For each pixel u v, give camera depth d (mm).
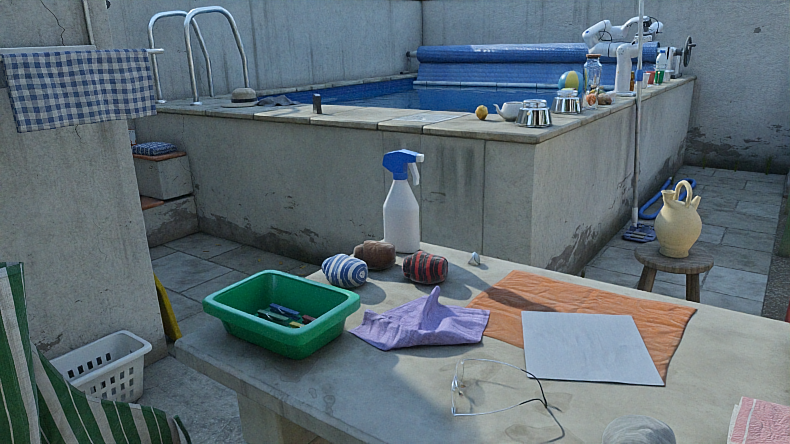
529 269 1200
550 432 702
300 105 3624
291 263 3381
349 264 1116
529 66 5838
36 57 1381
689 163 5559
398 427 721
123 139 2088
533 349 887
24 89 1374
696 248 2296
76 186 1976
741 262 3183
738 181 4917
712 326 942
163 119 3900
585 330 939
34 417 609
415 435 705
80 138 1960
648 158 4160
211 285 3103
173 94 4374
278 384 821
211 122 3574
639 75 3401
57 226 1945
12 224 1827
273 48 5114
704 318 969
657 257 2217
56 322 1996
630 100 3386
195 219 3963
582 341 906
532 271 1189
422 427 720
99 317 2127
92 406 714
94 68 1504
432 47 6449
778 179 4944
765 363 830
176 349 951
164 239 3787
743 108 5152
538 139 2267
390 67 6581
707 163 5461
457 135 2485
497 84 5955
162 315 2454
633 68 5231
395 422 731
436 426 721
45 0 1795
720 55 5147
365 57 6185
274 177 3347
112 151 2061
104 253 2101
